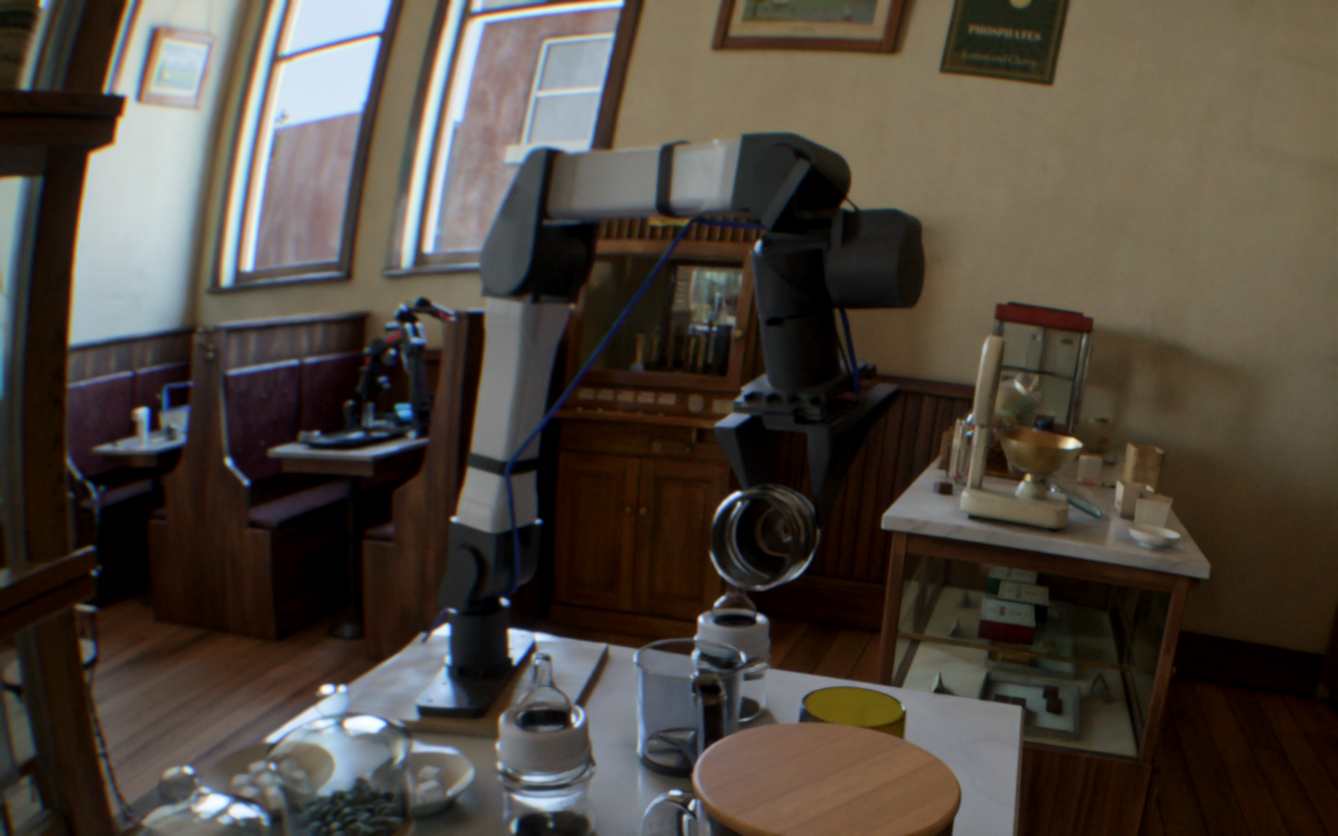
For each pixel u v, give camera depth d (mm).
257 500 2975
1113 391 3838
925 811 355
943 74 3327
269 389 2827
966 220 3563
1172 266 3658
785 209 588
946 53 3289
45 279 243
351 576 3047
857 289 615
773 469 736
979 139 3440
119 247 2524
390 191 3264
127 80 2056
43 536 296
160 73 2259
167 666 2465
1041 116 3413
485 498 709
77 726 346
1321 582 4146
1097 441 3567
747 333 3226
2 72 121
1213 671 4255
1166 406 3865
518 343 662
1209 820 3001
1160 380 3826
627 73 3209
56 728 326
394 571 2816
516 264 621
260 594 2801
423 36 2982
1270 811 3135
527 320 653
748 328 3223
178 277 3070
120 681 2263
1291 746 3716
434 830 576
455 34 3073
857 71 3300
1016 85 3359
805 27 3194
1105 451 3641
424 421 3019
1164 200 3557
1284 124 3439
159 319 3027
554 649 891
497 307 647
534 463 735
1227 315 3735
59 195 228
